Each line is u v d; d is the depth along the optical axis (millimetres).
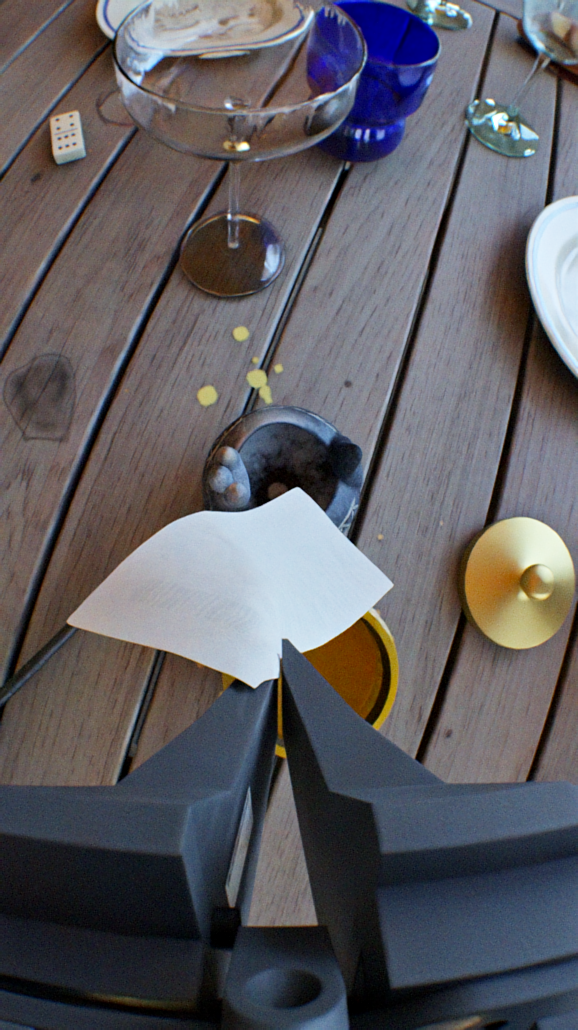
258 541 187
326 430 263
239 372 311
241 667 99
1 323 297
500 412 330
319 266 329
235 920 53
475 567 301
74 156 314
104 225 315
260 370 312
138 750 272
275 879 270
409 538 310
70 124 311
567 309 345
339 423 314
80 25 344
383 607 302
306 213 334
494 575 301
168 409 302
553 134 399
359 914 50
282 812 277
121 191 321
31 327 299
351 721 84
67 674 273
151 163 327
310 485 297
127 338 306
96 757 268
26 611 280
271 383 313
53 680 271
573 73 404
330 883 67
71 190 316
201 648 104
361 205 341
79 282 307
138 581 132
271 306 320
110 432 296
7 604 274
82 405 296
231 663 100
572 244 351
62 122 311
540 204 366
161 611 119
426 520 313
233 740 78
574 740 304
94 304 306
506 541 305
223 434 260
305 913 268
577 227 348
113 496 291
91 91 332
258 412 255
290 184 337
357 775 69
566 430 335
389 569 305
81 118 327
